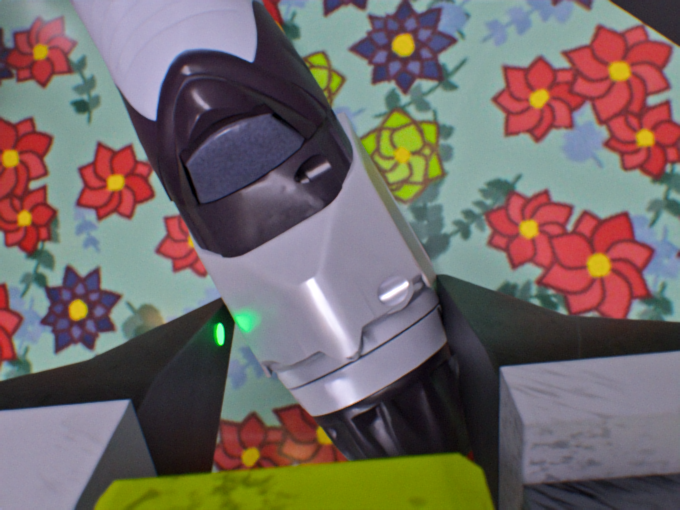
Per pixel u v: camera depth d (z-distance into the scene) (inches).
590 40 6.40
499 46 6.53
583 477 2.71
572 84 6.38
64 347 6.89
